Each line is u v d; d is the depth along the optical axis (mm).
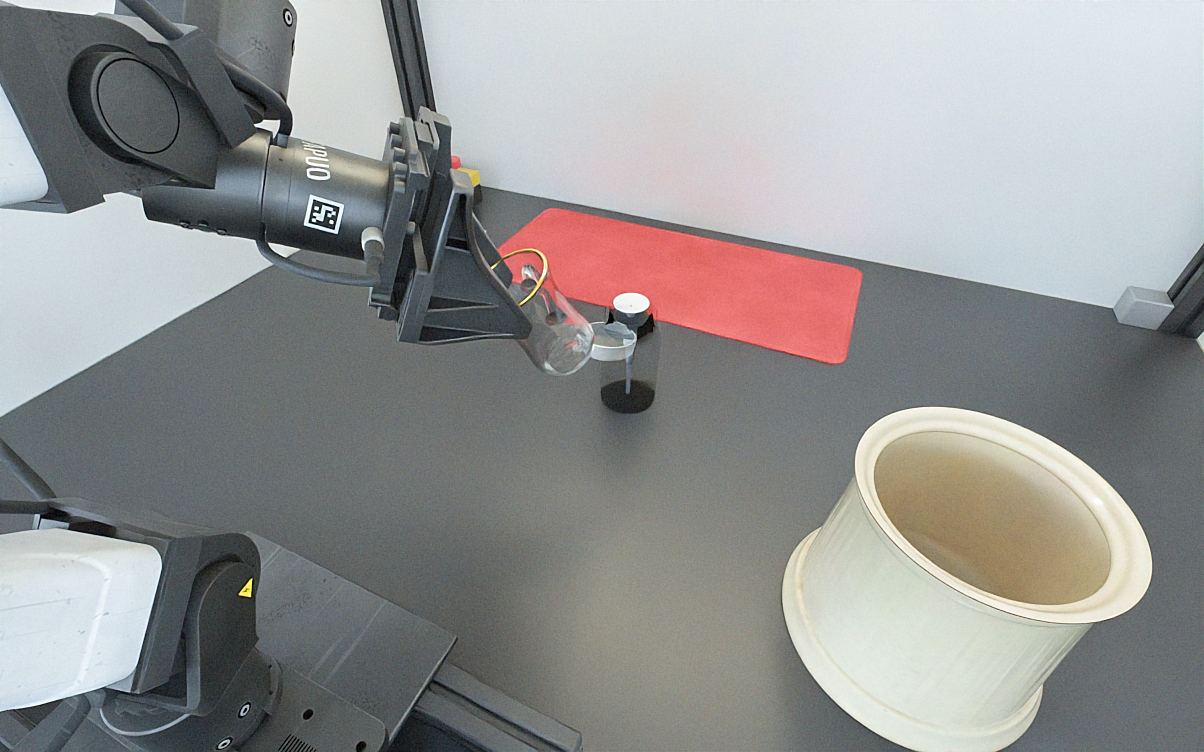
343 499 506
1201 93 591
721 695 382
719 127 813
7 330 574
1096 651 404
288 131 300
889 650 337
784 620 422
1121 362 654
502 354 666
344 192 290
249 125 247
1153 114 615
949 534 442
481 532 480
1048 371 642
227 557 286
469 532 480
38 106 180
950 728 347
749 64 750
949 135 704
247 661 314
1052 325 710
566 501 505
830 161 778
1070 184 682
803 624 400
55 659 212
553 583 445
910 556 295
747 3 711
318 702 337
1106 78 614
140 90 207
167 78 216
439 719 345
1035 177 692
